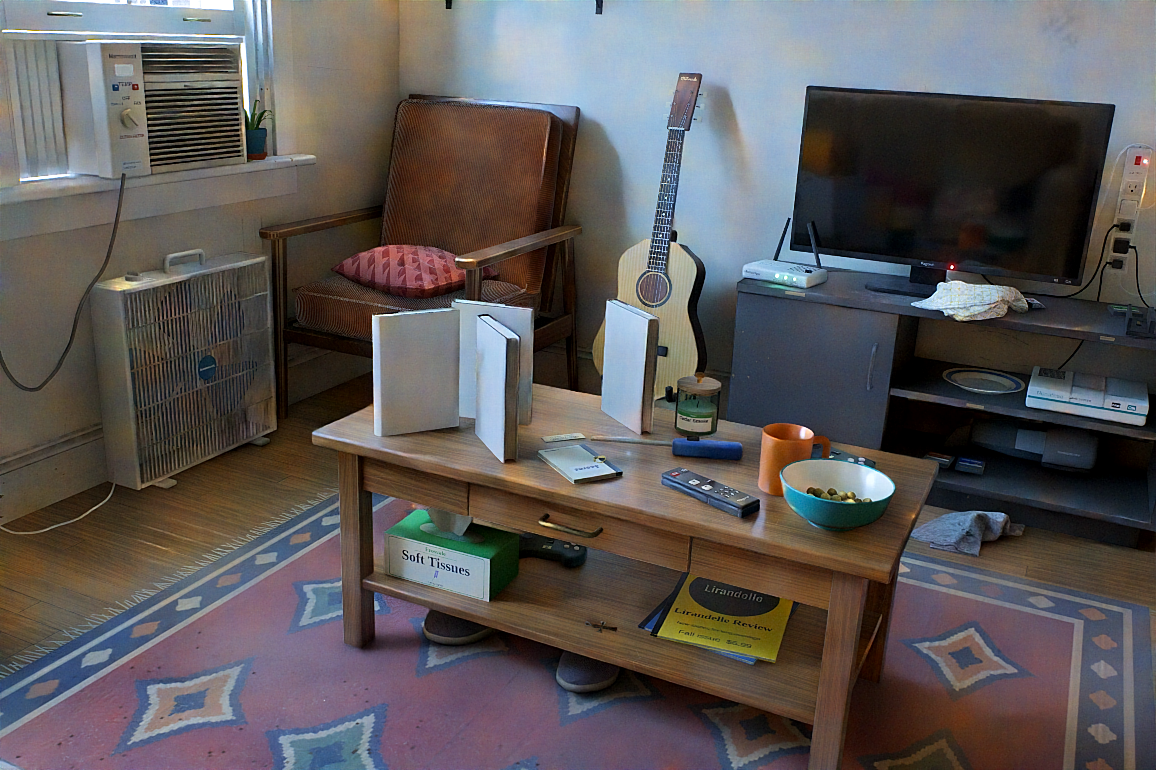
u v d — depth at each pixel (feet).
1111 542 8.427
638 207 10.652
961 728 6.018
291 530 8.009
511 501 5.767
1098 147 8.164
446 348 6.119
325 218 10.365
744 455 6.064
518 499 5.743
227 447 9.345
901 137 8.769
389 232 10.858
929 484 5.793
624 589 6.416
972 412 9.636
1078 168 8.261
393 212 10.825
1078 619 7.242
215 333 9.128
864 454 6.159
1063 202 8.370
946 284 8.374
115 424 8.406
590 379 11.356
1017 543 8.368
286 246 9.872
